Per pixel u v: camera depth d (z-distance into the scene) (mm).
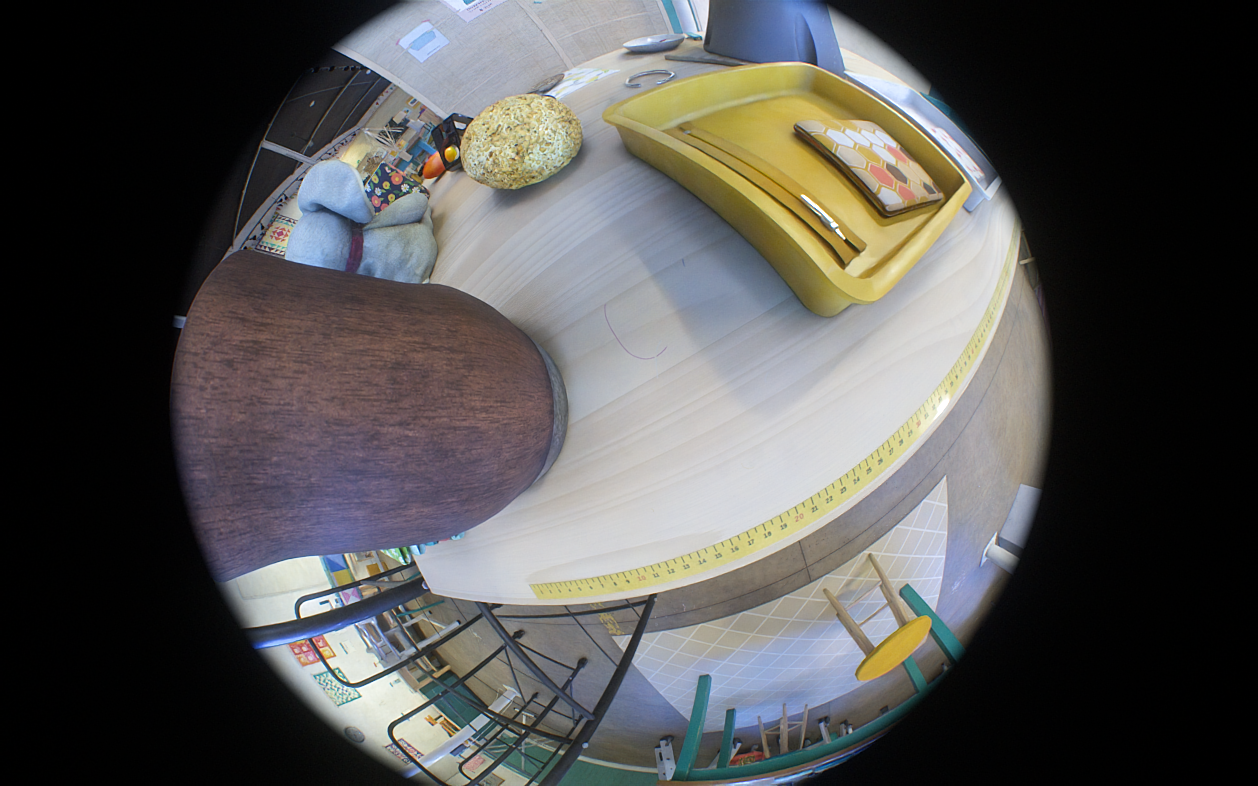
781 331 111
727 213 111
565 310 158
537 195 181
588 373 149
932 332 66
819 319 103
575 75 209
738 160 113
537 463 116
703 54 115
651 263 139
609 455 140
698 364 126
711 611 761
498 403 82
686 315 130
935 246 55
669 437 129
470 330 79
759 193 76
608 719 805
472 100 699
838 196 89
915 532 415
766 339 114
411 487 53
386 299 55
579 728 869
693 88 97
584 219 159
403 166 1280
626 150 153
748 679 585
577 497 146
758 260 116
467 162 129
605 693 280
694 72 131
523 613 1110
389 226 164
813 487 98
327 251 103
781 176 102
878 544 510
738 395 118
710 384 124
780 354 111
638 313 140
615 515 136
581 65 216
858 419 91
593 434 145
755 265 117
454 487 67
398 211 162
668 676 752
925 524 391
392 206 155
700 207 129
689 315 130
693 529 120
